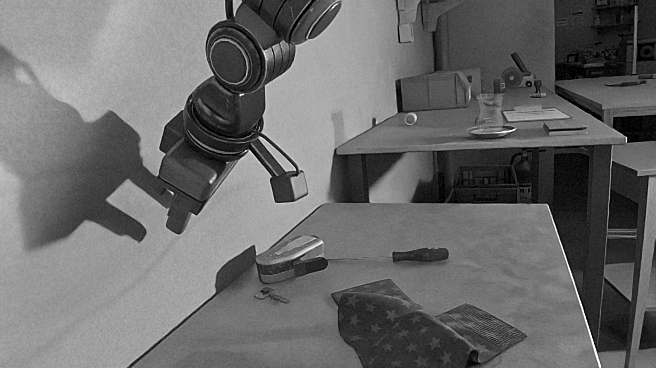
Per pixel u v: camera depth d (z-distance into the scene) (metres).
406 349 0.394
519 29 2.404
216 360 0.419
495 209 0.748
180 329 0.483
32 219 0.337
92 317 0.388
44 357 0.342
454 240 0.639
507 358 0.372
